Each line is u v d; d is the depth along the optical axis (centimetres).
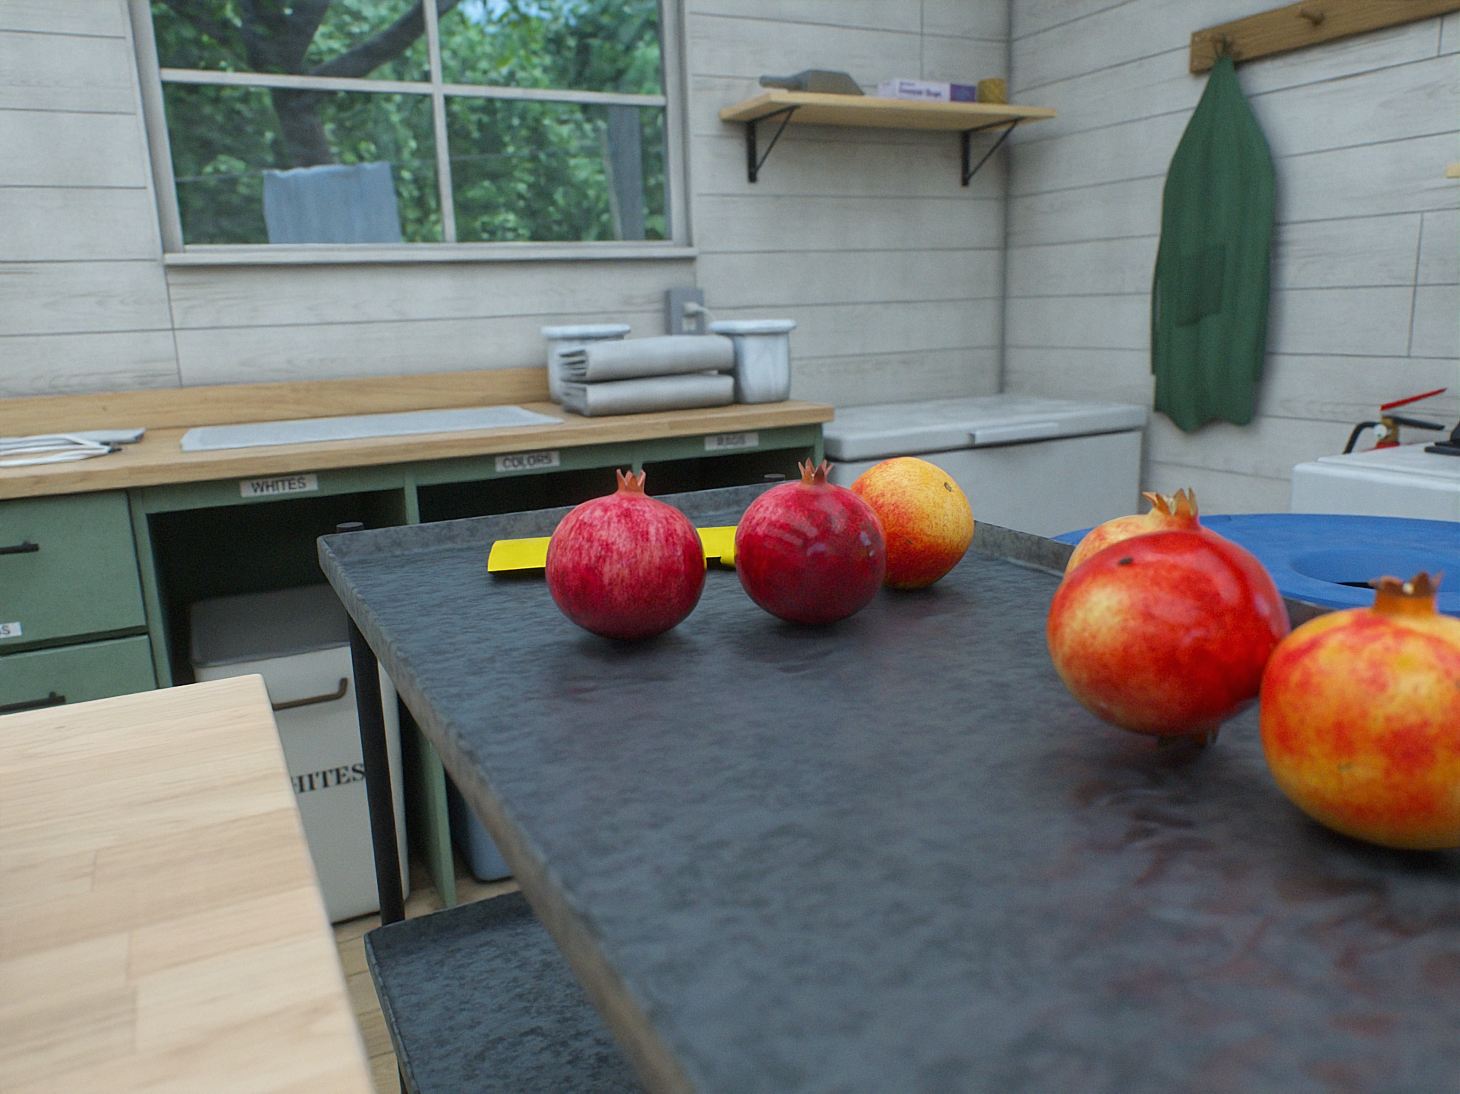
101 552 171.3
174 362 225.9
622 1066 84.0
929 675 59.8
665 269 270.6
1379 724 36.7
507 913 105.1
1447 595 92.1
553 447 199.1
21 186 209.1
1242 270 240.1
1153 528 57.7
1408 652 37.3
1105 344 286.6
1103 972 33.3
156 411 223.9
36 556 167.4
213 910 44.2
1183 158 250.9
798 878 39.3
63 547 168.8
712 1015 31.9
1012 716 53.6
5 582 166.2
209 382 229.5
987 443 249.5
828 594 65.6
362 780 202.2
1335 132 224.2
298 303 234.5
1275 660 41.2
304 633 237.5
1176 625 43.5
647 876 39.8
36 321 213.9
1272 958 33.7
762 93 273.7
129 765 59.0
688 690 58.9
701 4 262.5
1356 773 37.4
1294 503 176.9
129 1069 34.9
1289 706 39.4
